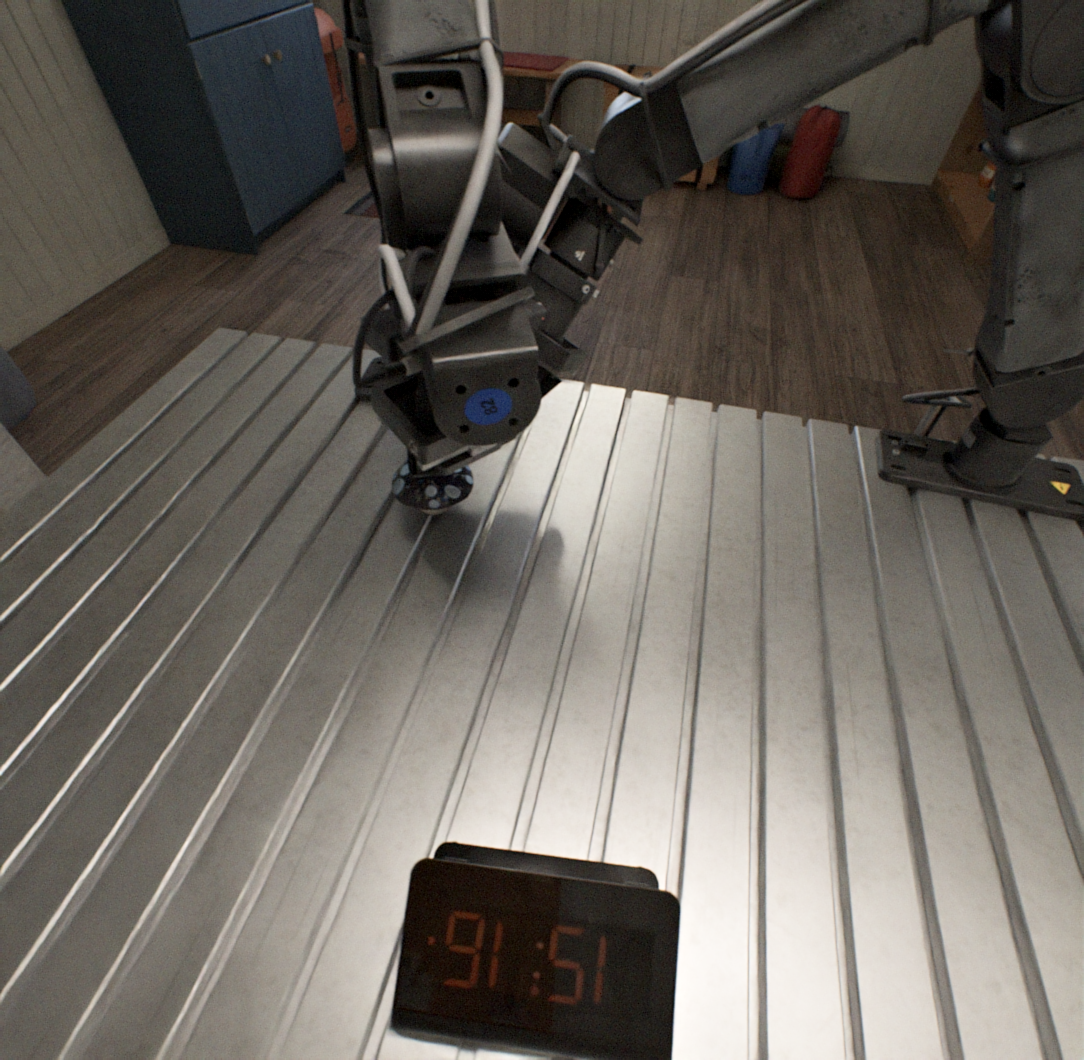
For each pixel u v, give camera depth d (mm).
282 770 410
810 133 2921
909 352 2196
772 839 385
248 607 497
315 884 365
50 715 436
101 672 457
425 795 401
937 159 3224
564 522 564
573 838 384
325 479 598
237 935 358
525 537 551
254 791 401
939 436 1881
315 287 2466
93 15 2114
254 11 2368
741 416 672
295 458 618
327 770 411
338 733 428
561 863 373
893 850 382
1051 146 383
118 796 398
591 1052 295
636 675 461
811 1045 320
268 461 615
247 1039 319
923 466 606
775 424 663
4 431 1453
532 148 461
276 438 639
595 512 574
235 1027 322
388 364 697
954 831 390
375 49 300
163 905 368
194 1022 332
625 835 386
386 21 298
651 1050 292
